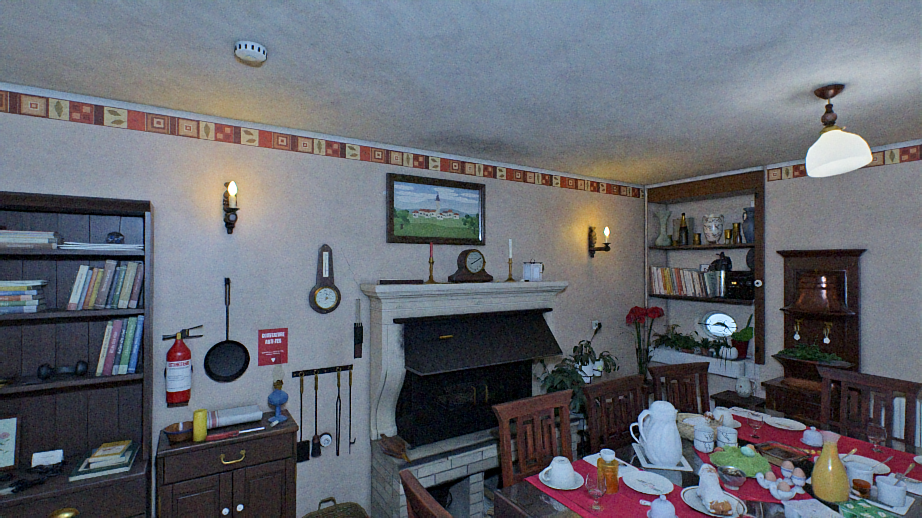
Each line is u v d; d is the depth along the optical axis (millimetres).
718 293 3860
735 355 3720
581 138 2789
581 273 3938
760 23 1456
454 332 2889
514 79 1903
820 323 3197
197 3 1353
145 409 2017
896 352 2867
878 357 2942
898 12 1390
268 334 2530
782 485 1755
